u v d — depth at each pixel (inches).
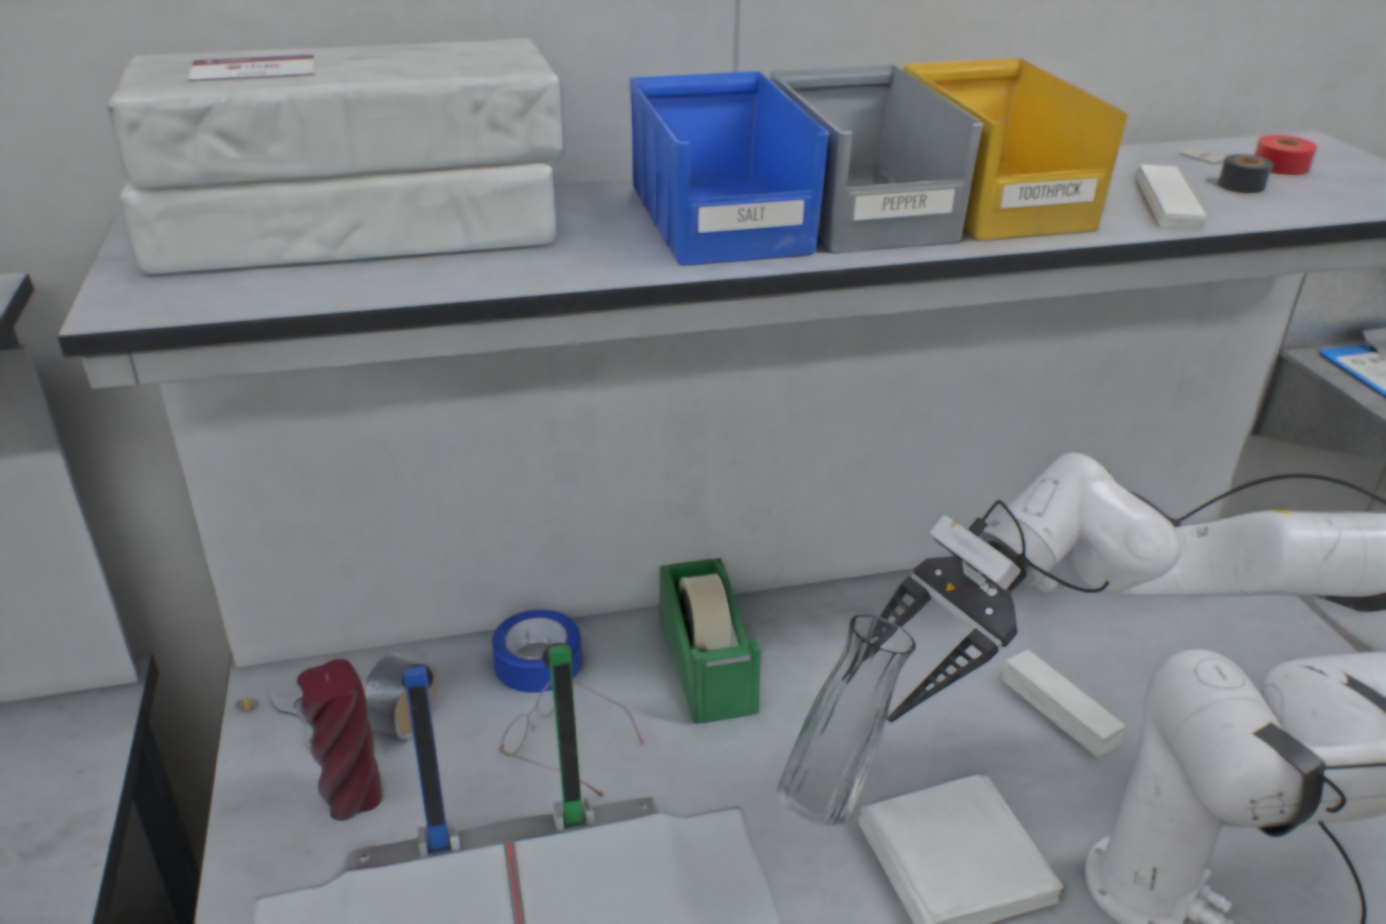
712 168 52.29
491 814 52.32
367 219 43.67
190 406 51.70
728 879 49.55
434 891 48.32
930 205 45.74
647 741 56.16
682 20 51.86
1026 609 64.94
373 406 53.84
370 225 43.82
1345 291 69.58
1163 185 51.31
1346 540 44.68
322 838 51.10
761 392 58.59
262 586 57.72
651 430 58.24
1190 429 67.10
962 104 46.86
